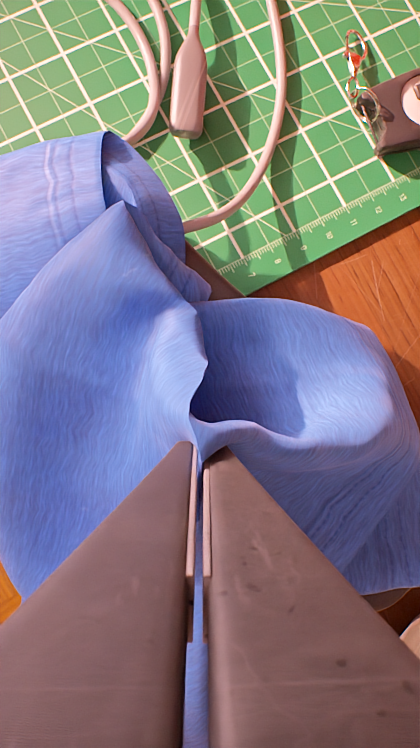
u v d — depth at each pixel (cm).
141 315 16.2
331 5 23.2
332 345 18.7
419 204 22.7
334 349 18.6
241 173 22.2
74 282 15.8
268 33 22.9
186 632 8.1
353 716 6.1
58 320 16.1
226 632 7.3
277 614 7.6
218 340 17.8
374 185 22.6
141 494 10.7
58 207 17.0
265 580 8.3
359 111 22.9
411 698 6.3
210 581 8.6
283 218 22.2
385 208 22.6
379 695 6.4
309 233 22.2
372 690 6.4
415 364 22.4
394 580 17.3
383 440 16.3
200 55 21.4
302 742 5.8
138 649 7.0
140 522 9.8
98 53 22.2
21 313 16.3
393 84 21.8
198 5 21.8
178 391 13.2
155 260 16.7
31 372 16.4
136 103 22.2
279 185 22.3
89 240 15.7
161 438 14.4
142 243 15.9
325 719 6.1
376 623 7.5
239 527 9.7
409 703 6.3
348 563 17.3
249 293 21.8
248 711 6.2
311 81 22.8
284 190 22.3
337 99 22.8
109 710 6.1
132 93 22.2
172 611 7.7
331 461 15.1
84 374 16.5
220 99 22.4
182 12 22.7
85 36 22.2
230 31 22.7
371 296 22.5
